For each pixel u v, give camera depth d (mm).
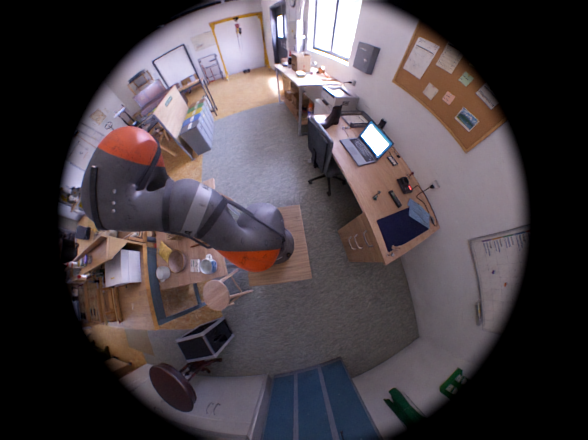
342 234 1429
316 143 1066
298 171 1828
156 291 688
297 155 1917
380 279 1397
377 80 811
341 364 981
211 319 1265
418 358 795
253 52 2931
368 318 1263
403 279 1377
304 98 1968
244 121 2238
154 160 183
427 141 704
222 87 3031
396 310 1263
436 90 410
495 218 332
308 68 1297
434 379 434
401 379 670
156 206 178
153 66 774
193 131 1528
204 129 1783
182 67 1099
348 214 1640
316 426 352
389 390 562
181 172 1907
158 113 1017
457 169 545
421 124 682
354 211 1651
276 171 1832
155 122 1394
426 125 645
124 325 464
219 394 670
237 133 2124
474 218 493
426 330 987
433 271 946
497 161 246
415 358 821
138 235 700
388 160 1010
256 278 729
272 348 1181
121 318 473
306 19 846
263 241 358
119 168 110
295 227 815
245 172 1840
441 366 505
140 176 156
